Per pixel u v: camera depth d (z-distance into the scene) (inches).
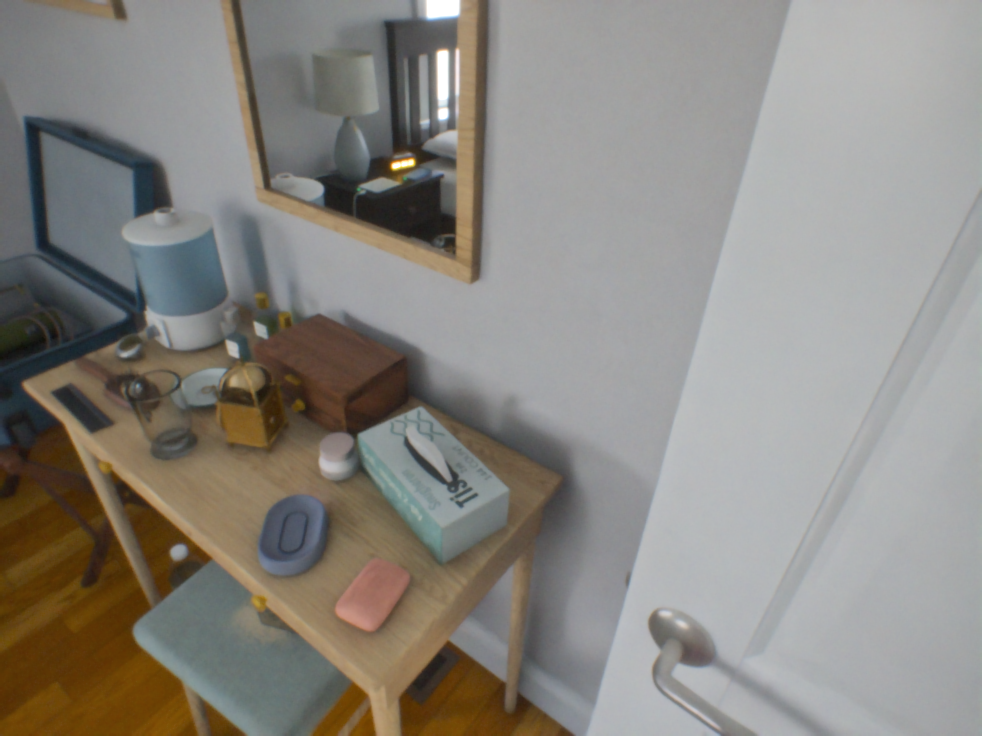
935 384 13.77
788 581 18.46
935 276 12.63
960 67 11.00
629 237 29.85
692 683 23.29
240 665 40.31
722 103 24.68
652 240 29.19
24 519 70.95
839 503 16.45
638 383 33.48
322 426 41.77
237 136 45.40
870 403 14.57
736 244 14.95
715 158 25.79
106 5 46.57
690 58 24.64
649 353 32.17
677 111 25.86
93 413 42.11
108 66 51.95
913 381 14.04
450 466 35.22
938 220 12.19
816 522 16.94
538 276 34.31
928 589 15.78
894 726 18.58
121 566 66.38
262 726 37.40
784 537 17.77
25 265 66.38
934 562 15.37
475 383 41.74
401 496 34.67
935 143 11.69
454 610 34.60
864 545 16.48
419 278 40.36
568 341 35.13
